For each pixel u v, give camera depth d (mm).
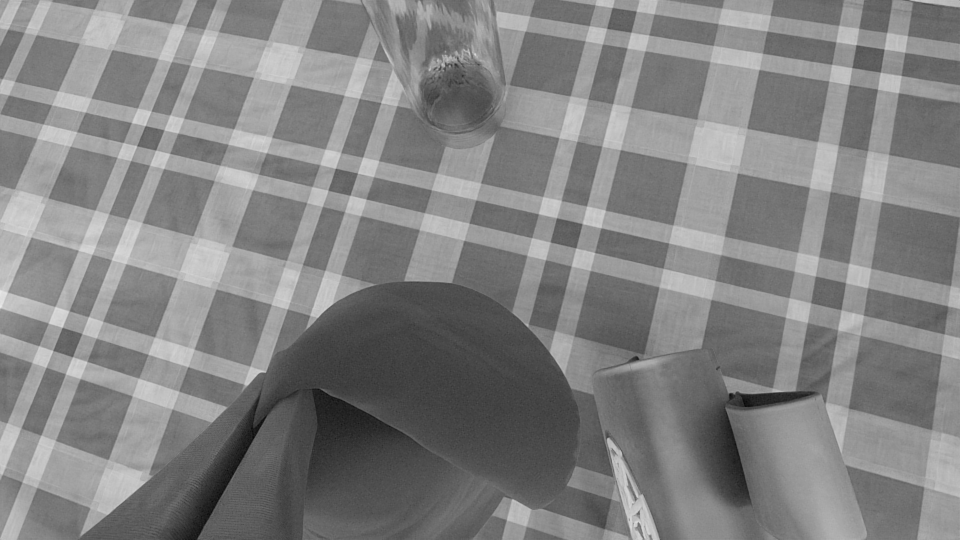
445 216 384
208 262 401
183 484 78
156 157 425
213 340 388
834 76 369
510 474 127
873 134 357
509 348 144
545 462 129
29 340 407
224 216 407
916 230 342
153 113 434
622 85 387
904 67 364
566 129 386
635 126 380
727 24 387
